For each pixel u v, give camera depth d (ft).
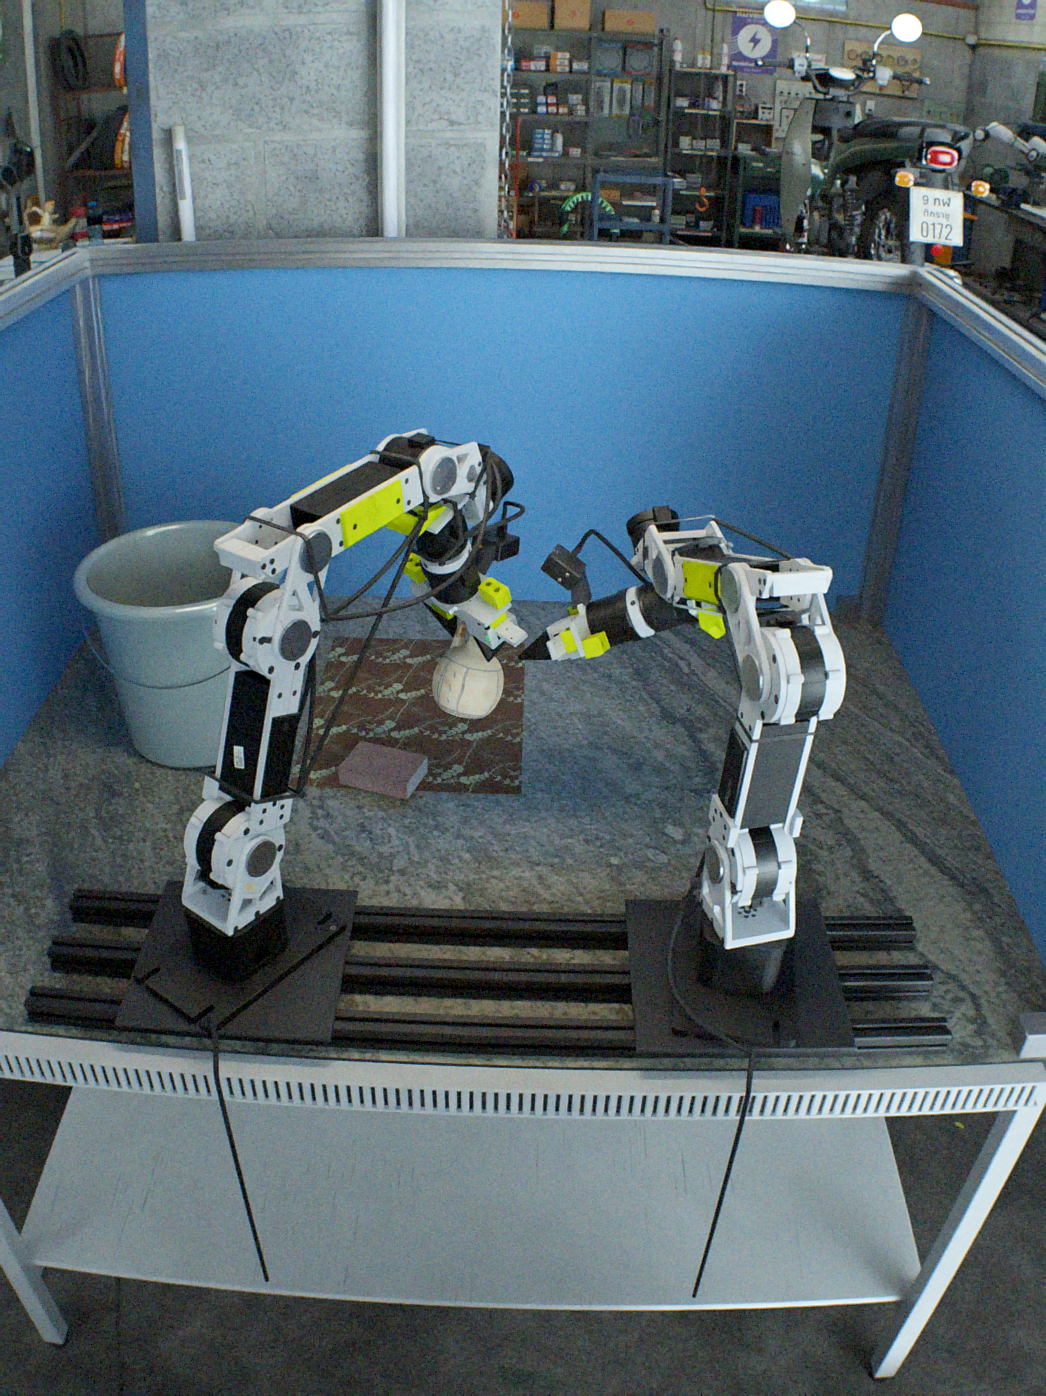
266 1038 3.817
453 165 6.092
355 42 5.710
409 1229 5.274
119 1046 3.793
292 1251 5.133
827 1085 3.727
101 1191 5.339
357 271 5.660
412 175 6.118
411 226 6.274
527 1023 3.827
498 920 4.281
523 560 6.510
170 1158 5.550
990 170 26.413
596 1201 5.437
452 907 4.456
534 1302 4.946
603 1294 4.985
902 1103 3.753
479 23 5.665
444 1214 5.356
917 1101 3.743
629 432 6.094
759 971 3.828
